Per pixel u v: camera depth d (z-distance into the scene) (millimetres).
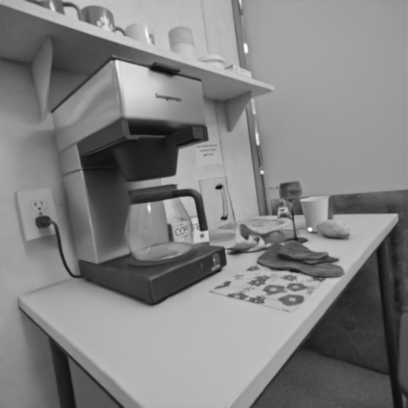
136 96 451
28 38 562
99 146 499
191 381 275
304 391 1139
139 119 457
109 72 434
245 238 763
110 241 613
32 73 660
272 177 1361
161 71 494
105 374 309
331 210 906
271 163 1353
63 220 702
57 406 675
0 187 610
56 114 616
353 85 1078
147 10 932
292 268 527
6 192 618
